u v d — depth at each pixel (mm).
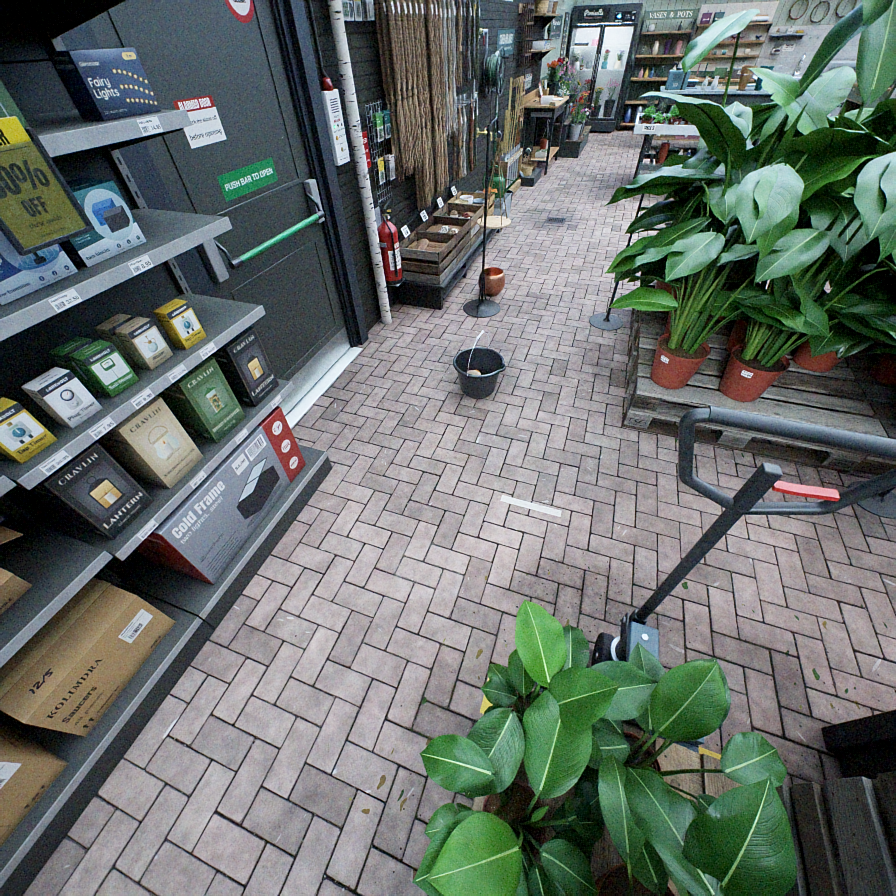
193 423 1544
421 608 1735
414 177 3473
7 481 959
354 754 1390
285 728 1449
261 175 2007
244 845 1241
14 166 833
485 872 746
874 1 1526
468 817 801
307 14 2018
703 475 2204
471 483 2207
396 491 2180
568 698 983
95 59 974
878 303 1663
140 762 1390
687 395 2234
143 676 1441
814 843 1042
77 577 1164
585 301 3621
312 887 1176
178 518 1435
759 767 874
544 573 1833
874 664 1543
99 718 1352
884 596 1722
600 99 8867
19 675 1216
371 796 1317
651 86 8829
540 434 2457
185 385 1397
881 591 1737
